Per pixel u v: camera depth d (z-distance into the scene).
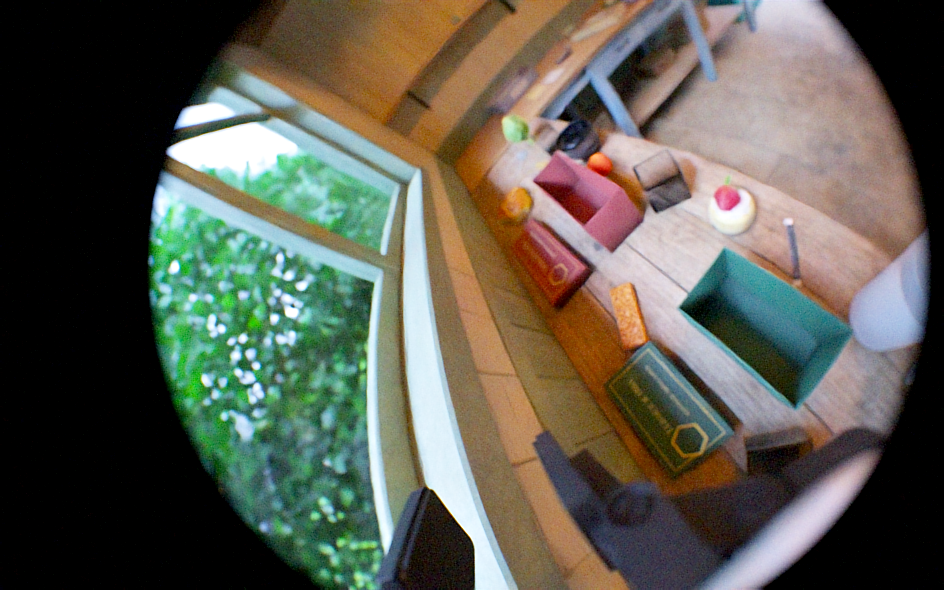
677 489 0.253
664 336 0.367
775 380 0.230
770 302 0.257
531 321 0.508
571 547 0.146
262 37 0.568
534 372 0.352
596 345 0.444
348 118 0.787
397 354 0.303
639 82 1.553
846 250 0.205
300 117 0.550
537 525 0.154
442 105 1.389
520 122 0.832
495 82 1.428
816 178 0.768
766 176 0.966
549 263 0.564
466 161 1.475
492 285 0.506
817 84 0.776
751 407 0.240
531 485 0.190
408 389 0.260
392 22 0.932
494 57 1.321
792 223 0.274
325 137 0.635
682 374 0.305
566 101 1.115
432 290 0.323
